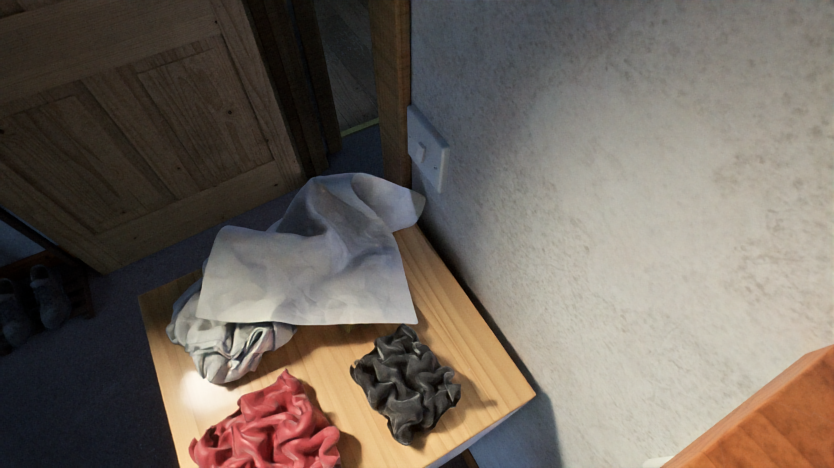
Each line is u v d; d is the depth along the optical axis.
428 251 0.625
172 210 1.658
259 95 1.483
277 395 0.501
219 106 1.438
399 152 0.584
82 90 1.184
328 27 2.633
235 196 1.781
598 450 0.477
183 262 1.760
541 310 0.452
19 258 1.665
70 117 1.215
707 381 0.279
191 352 0.499
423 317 0.571
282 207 1.904
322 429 0.486
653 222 0.262
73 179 1.357
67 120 1.217
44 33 1.037
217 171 1.639
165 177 1.529
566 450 0.566
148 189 1.534
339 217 0.622
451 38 0.374
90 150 1.316
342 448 0.487
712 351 0.264
